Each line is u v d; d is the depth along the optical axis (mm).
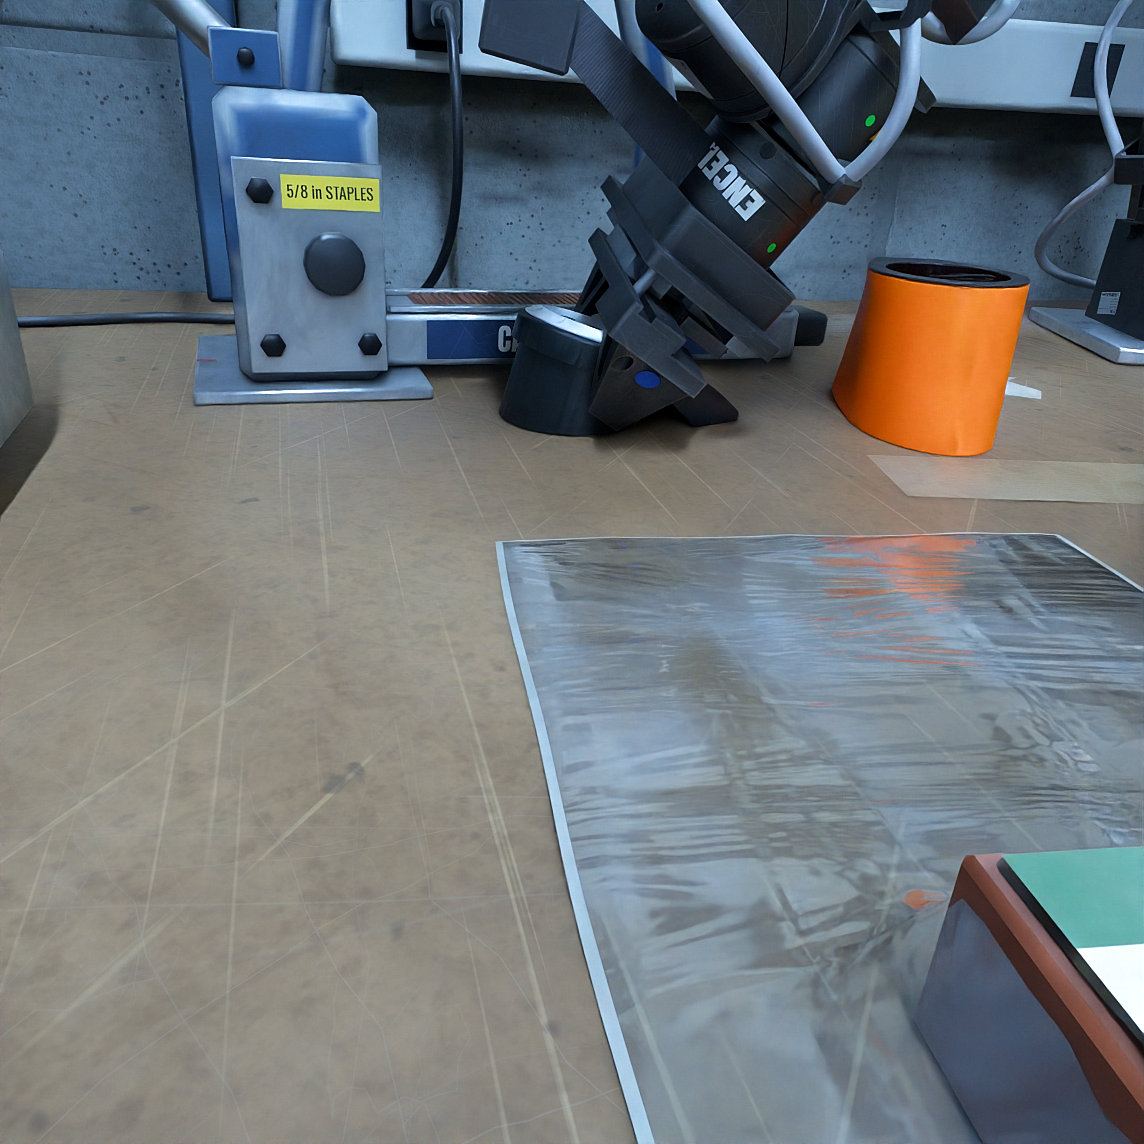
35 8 558
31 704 213
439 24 546
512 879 173
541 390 405
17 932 157
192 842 177
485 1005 149
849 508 351
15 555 277
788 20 318
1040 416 480
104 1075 136
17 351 333
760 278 374
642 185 402
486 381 480
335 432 394
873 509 351
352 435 392
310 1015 146
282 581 272
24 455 349
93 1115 131
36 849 174
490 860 177
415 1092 136
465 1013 148
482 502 335
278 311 414
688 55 326
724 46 311
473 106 640
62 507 309
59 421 385
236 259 405
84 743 202
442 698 224
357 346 431
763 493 360
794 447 413
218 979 151
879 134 349
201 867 172
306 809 187
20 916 160
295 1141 129
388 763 201
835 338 626
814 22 323
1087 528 347
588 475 366
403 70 621
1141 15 735
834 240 749
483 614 262
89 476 334
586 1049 143
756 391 494
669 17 324
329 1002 148
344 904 166
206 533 298
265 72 401
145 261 629
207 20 396
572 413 404
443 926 163
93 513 307
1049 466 407
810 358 569
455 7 546
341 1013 147
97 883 167
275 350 418
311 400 428
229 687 223
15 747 199
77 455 352
